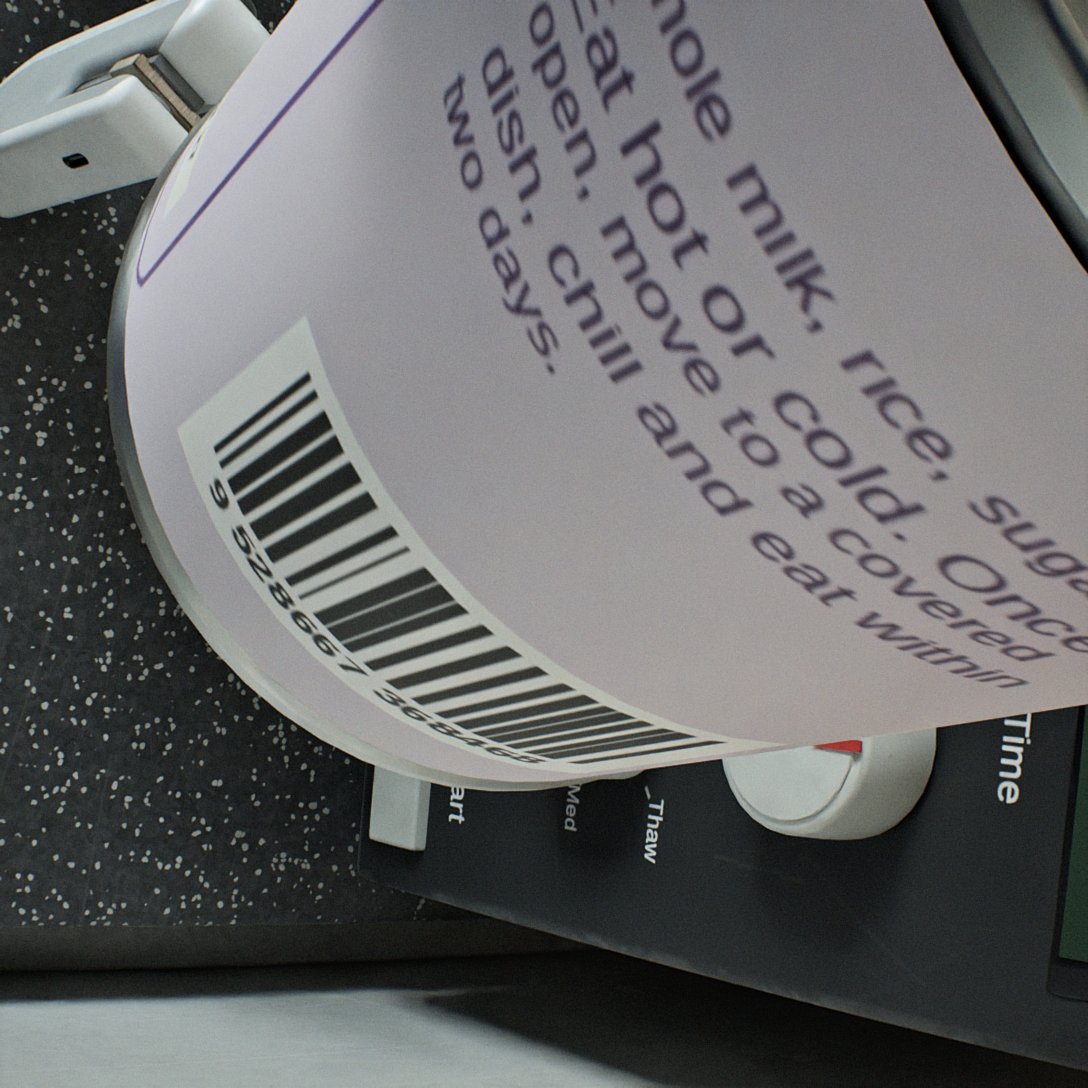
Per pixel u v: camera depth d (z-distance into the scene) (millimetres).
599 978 531
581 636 108
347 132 102
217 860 437
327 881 460
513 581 107
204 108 336
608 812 382
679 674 107
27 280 398
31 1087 340
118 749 418
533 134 83
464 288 93
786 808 319
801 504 83
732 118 71
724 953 353
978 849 312
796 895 341
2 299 394
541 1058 421
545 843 395
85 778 412
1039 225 61
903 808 320
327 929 507
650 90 75
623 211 79
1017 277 64
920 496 77
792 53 67
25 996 418
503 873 404
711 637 100
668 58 73
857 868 331
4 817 398
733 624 97
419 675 129
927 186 64
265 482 126
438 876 421
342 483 116
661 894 368
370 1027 435
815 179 69
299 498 122
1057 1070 447
